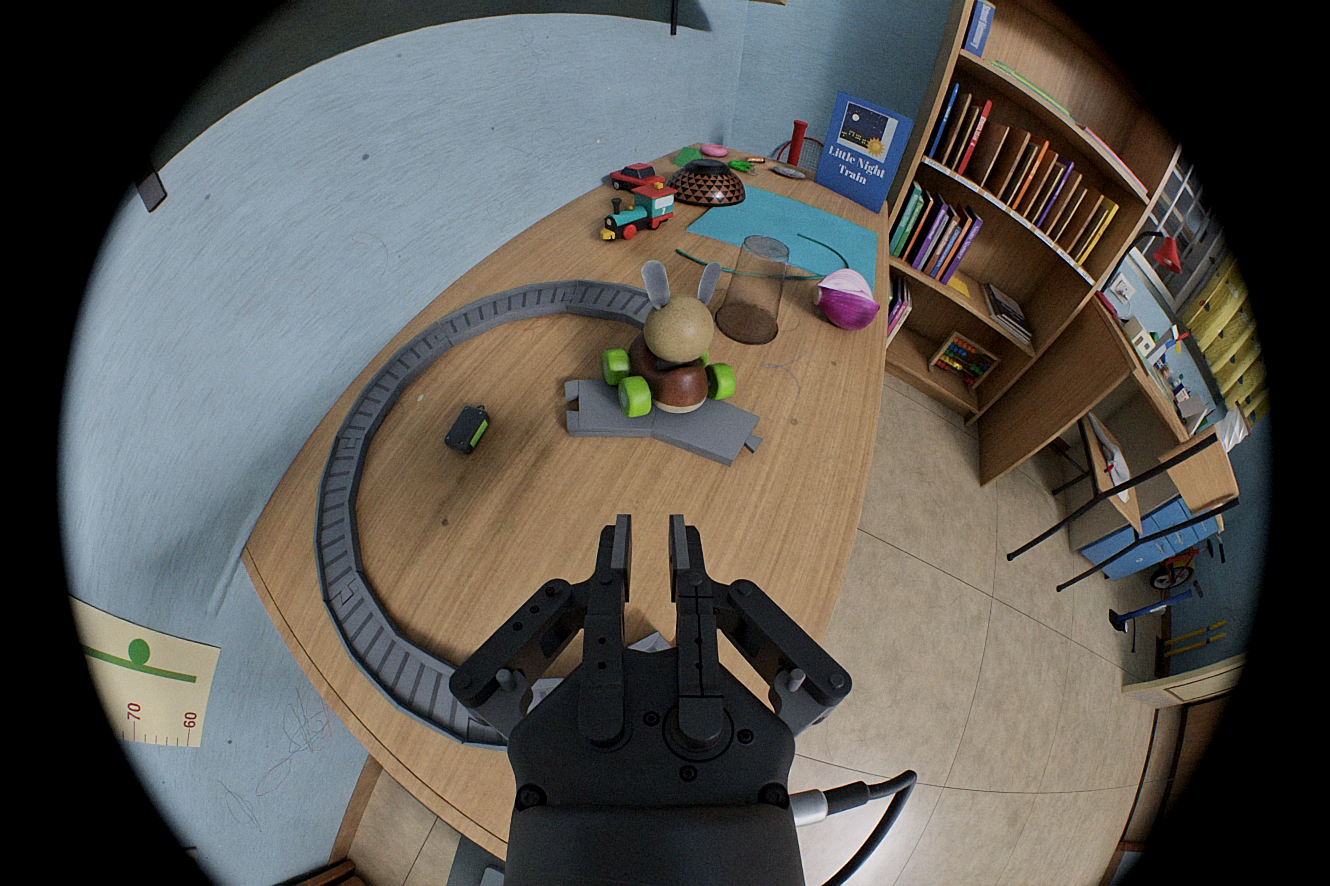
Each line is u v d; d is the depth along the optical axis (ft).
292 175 0.423
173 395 0.340
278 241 0.511
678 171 1.614
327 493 0.819
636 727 0.280
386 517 0.822
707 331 0.780
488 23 0.538
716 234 1.476
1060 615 2.468
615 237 1.396
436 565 0.778
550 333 1.137
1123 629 2.049
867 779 1.962
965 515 3.044
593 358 1.087
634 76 1.362
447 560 0.787
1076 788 1.290
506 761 0.588
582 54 0.988
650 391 0.881
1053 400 2.200
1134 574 2.588
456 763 0.568
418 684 0.628
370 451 0.911
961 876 1.219
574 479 0.902
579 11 0.745
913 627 2.545
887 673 2.376
